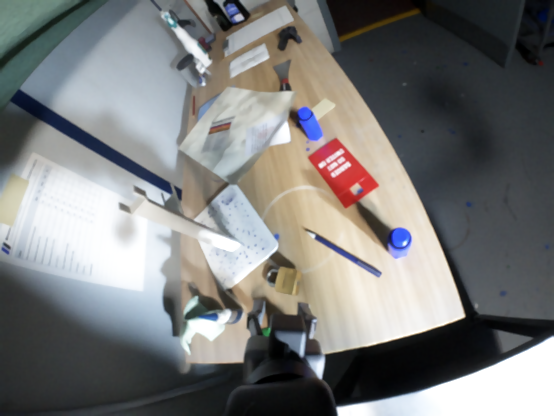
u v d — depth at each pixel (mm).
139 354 377
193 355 389
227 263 422
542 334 279
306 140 455
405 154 1226
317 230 375
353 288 316
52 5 247
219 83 720
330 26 1603
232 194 480
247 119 565
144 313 430
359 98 434
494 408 252
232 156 536
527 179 840
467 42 1252
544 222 740
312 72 529
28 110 300
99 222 407
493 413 248
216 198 498
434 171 1113
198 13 1378
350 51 1752
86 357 285
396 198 333
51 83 354
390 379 694
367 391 722
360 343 282
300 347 128
